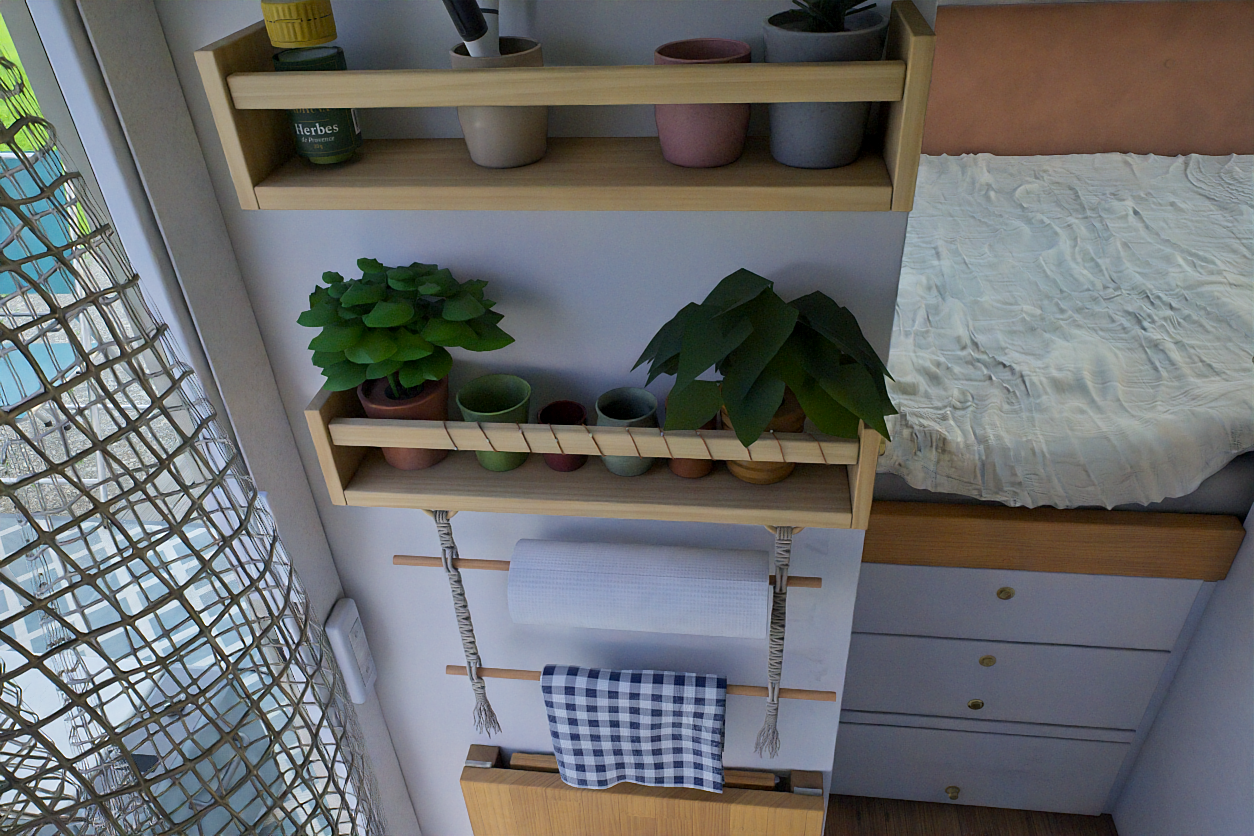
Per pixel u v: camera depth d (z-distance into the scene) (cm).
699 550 79.9
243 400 74.4
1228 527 141.6
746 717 98.5
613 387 75.7
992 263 193.1
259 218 70.6
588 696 89.1
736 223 66.0
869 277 67.2
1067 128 247.0
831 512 67.8
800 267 67.4
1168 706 164.9
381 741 105.8
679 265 68.5
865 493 66.3
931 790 188.6
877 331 69.6
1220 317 170.9
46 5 54.2
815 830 100.1
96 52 56.7
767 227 65.9
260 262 72.9
